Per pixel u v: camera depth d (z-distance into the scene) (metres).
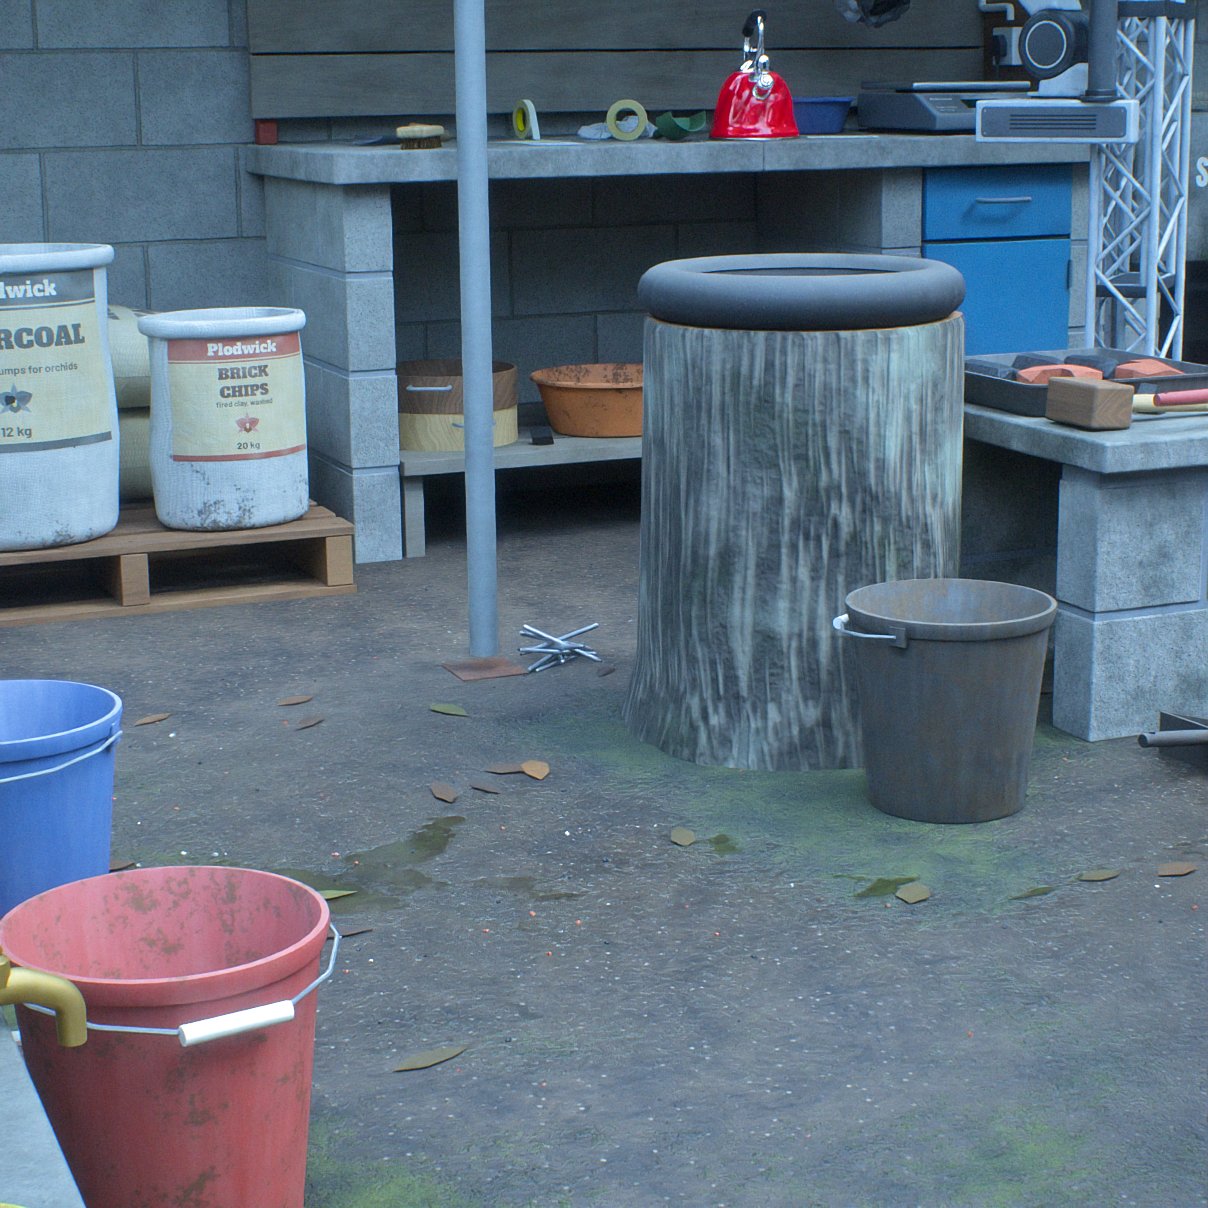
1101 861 2.808
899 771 2.960
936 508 3.216
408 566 4.534
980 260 4.964
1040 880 2.746
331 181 4.354
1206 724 3.287
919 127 5.013
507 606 4.186
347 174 4.351
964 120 4.972
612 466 5.407
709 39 5.218
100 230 4.843
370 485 4.544
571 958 2.523
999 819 2.970
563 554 4.629
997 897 2.691
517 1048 2.290
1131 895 2.691
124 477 4.463
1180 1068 2.221
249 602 4.235
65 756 2.449
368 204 4.429
